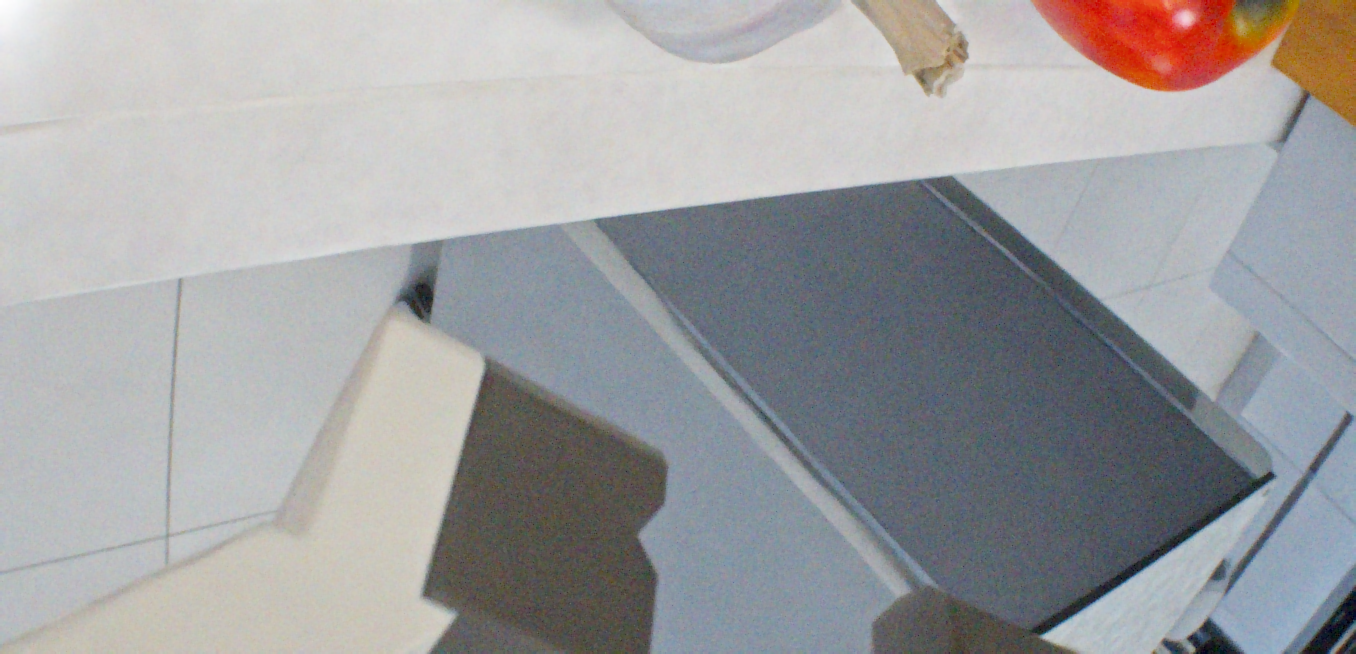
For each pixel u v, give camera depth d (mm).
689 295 1125
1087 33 250
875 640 68
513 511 51
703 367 1067
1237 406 4107
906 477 1006
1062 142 352
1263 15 248
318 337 1514
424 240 232
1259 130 442
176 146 185
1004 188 2288
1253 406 3995
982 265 1294
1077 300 1372
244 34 181
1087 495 1043
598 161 246
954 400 1102
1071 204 2499
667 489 1158
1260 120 437
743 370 1062
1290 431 3890
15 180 170
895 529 956
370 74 200
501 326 1342
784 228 1251
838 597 997
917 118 301
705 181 269
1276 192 462
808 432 1020
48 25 158
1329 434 3772
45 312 1235
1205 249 3165
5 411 1274
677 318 1090
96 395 1347
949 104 305
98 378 1335
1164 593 1087
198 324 1383
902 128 299
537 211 244
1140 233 2816
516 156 232
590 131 239
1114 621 1015
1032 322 1234
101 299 1274
